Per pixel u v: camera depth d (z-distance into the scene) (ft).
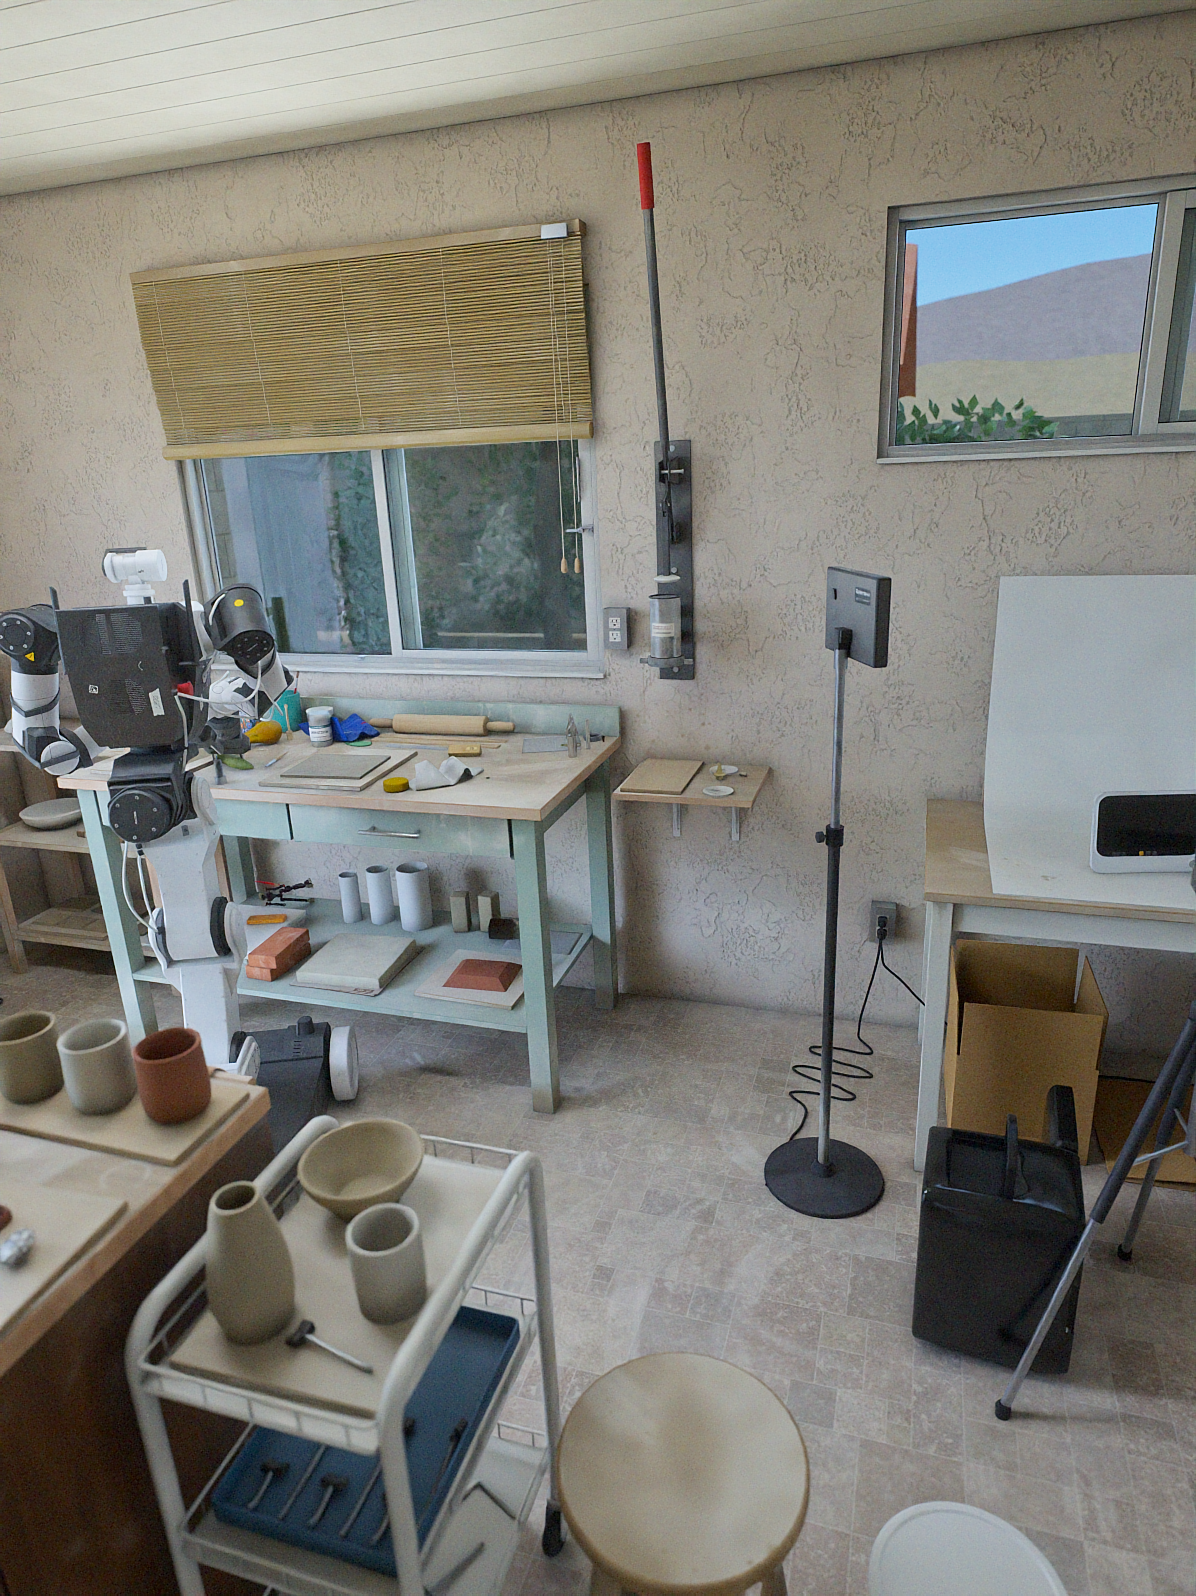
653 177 8.259
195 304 9.618
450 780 8.582
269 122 8.323
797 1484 4.034
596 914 10.206
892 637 8.831
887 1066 9.332
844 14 6.751
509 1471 5.143
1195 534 7.894
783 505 8.760
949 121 7.537
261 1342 3.787
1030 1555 4.437
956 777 9.045
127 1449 3.889
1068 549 8.197
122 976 9.942
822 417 8.443
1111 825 7.224
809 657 9.105
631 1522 3.918
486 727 9.971
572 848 10.465
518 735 9.988
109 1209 3.804
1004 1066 7.857
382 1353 3.723
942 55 7.424
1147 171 7.274
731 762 9.643
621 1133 8.567
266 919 10.552
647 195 7.642
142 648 6.654
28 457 10.983
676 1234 7.425
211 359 9.778
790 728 9.364
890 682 8.958
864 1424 5.914
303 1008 10.801
